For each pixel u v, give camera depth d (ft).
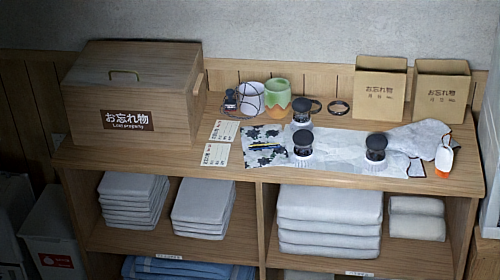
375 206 6.575
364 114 6.751
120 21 7.004
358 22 6.588
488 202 5.965
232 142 6.560
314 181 6.100
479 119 6.642
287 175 6.127
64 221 7.691
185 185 7.473
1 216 7.548
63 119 7.908
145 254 7.112
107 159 6.424
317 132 6.634
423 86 6.441
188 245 7.145
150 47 6.722
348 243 6.721
